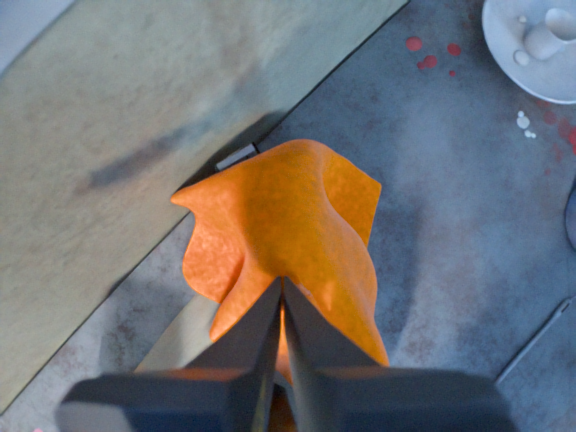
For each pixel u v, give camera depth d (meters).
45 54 0.062
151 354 0.195
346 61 0.218
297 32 0.142
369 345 0.130
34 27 0.053
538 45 0.204
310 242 0.127
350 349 0.074
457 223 0.203
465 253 0.200
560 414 0.185
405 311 0.197
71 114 0.080
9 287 0.109
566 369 0.189
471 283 0.198
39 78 0.064
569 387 0.187
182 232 0.205
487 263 0.199
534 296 0.196
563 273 0.197
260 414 0.076
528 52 0.214
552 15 0.195
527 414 0.186
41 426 0.189
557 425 0.184
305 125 0.213
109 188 0.120
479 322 0.195
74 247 0.129
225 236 0.189
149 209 0.162
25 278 0.114
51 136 0.079
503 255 0.200
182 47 0.094
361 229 0.202
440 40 0.220
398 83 0.216
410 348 0.194
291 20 0.130
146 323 0.198
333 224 0.146
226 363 0.068
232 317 0.168
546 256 0.199
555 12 0.193
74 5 0.059
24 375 0.183
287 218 0.129
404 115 0.213
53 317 0.160
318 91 0.216
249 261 0.139
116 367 0.195
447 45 0.219
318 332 0.082
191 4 0.084
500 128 0.211
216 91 0.129
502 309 0.195
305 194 0.140
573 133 0.209
